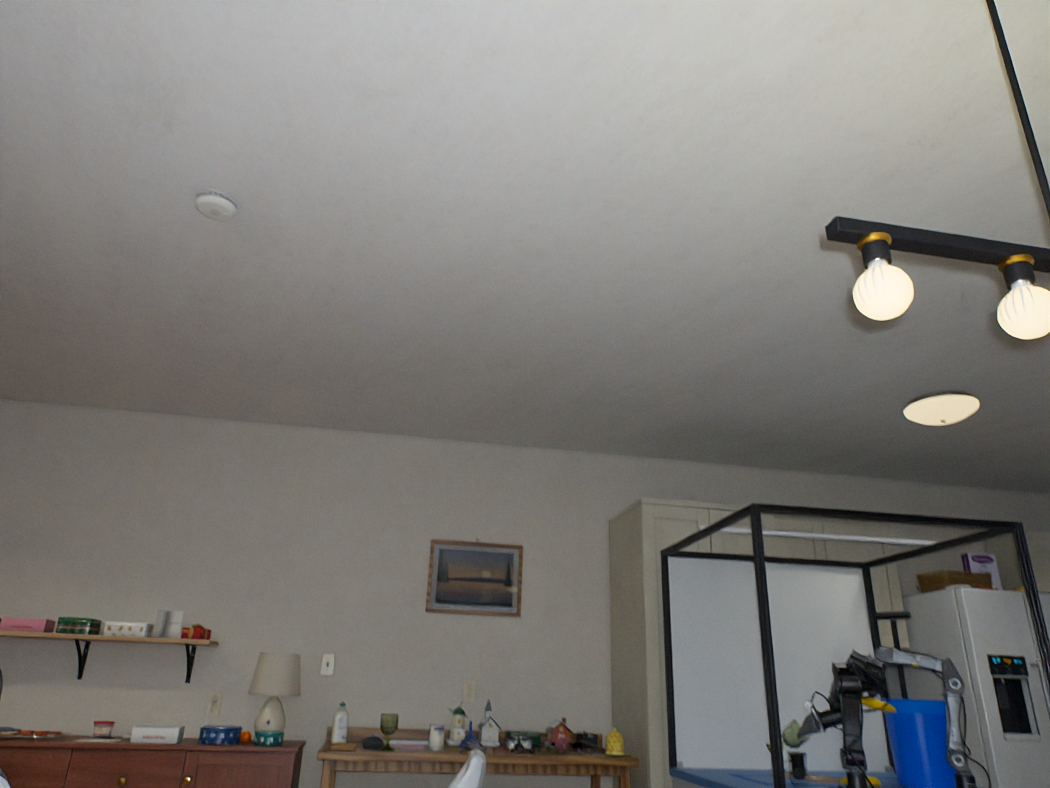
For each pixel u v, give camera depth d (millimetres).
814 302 2858
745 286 2764
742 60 1785
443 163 2172
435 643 4134
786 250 2534
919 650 4269
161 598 3954
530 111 1966
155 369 3701
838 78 1827
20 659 3728
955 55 1750
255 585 4067
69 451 4142
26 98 1983
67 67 1877
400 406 4075
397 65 1835
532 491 4572
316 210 2410
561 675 4199
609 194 2282
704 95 1893
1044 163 2086
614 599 4324
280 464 4339
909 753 3020
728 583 3807
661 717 3639
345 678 3980
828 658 3741
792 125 1981
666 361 3409
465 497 4477
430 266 2707
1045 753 3749
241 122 2041
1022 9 1629
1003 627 3967
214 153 2165
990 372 3403
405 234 2521
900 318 2954
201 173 2253
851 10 1646
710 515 4082
